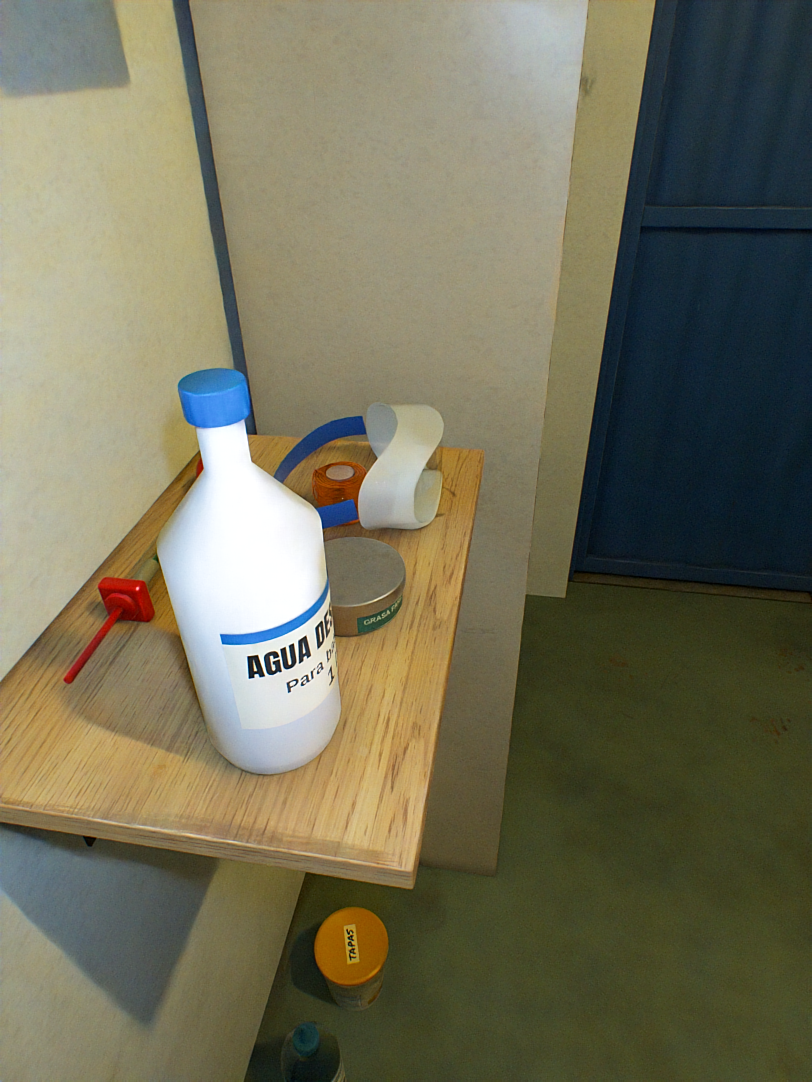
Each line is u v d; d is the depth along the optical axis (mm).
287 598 336
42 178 474
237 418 305
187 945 822
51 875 551
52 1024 569
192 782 405
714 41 1314
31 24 452
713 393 1706
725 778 1492
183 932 808
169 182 636
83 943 604
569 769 1518
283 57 615
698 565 1987
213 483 322
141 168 590
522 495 830
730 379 1679
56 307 499
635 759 1536
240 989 1024
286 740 388
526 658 1792
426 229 677
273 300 745
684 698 1673
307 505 358
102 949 635
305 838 375
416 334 739
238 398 301
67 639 505
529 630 1876
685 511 1907
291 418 825
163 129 619
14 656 487
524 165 631
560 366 1597
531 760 1539
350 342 757
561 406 1653
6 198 444
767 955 1204
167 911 761
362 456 718
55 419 509
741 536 1918
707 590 1995
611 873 1328
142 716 445
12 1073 524
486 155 631
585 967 1195
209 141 705
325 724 405
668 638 1840
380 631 505
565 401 1644
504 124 615
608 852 1362
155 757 419
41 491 500
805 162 1398
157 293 632
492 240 672
